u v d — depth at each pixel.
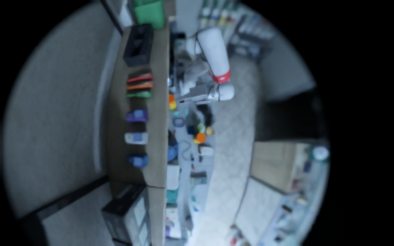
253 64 1.145
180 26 0.937
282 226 0.597
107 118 0.302
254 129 1.352
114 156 0.313
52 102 0.117
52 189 0.124
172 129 0.724
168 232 0.846
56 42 0.073
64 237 0.118
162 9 0.150
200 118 0.681
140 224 0.215
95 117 0.265
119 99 0.288
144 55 0.212
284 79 0.694
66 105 0.154
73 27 0.084
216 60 0.210
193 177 0.713
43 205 0.096
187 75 0.421
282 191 0.711
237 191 1.527
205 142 0.695
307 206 0.413
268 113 1.244
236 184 1.519
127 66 0.269
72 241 0.134
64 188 0.156
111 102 0.294
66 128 0.165
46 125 0.114
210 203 1.640
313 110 0.870
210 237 1.731
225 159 1.515
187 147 0.721
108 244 0.268
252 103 1.296
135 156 0.261
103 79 0.260
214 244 1.741
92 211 0.237
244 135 1.405
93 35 0.146
